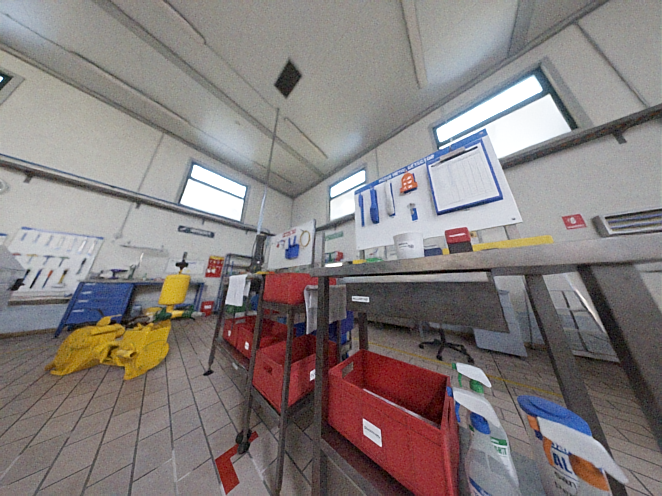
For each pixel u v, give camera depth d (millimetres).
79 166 2980
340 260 4055
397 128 3982
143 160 3657
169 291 1577
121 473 649
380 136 4198
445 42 2567
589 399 396
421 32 2466
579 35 2251
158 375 1346
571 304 1820
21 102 2654
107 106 3380
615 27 2049
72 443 770
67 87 3033
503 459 402
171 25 2405
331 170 5453
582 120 2054
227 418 916
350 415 507
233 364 1038
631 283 229
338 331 960
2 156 2460
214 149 4616
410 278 407
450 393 385
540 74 2482
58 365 1362
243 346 1125
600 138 1938
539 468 379
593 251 239
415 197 839
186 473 649
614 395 1116
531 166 2285
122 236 3226
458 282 363
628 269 232
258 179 5869
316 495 476
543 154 2162
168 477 636
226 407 998
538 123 2389
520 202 2280
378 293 488
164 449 743
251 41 2562
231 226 4898
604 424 883
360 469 423
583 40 2214
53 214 2697
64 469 662
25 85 2708
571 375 419
